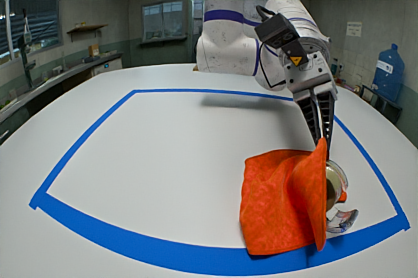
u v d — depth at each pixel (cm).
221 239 15.3
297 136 31.1
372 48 81.6
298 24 17.8
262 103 43.7
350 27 103.3
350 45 114.9
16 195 13.4
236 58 32.3
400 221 11.2
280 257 13.0
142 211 17.5
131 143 28.0
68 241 11.7
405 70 48.8
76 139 28.7
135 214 17.0
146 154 25.8
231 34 30.0
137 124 33.4
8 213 9.9
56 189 17.4
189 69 77.5
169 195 19.7
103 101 46.1
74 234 12.8
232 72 36.3
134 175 22.0
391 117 75.3
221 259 13.4
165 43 250.2
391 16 40.4
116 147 26.9
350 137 32.0
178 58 268.2
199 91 49.5
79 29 109.0
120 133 30.6
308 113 18.4
